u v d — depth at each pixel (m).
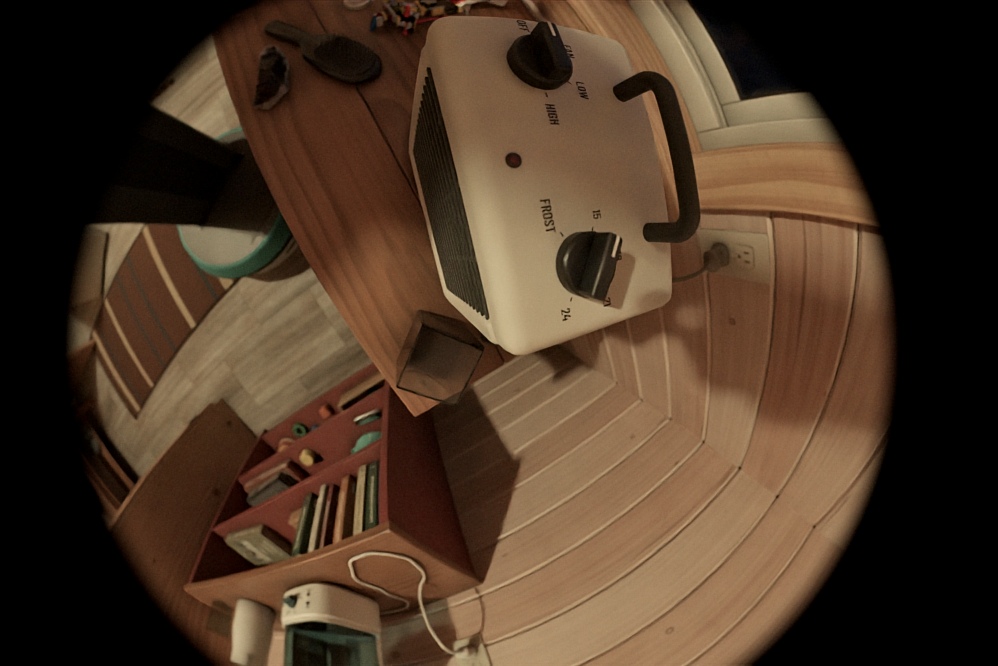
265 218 0.679
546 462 0.723
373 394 0.850
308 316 1.061
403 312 0.347
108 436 0.701
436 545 0.461
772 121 0.132
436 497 0.637
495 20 0.077
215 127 0.605
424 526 0.474
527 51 0.081
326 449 0.858
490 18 0.076
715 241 0.284
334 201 0.276
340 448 0.872
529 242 0.124
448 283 0.288
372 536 0.348
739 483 0.383
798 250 0.169
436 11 0.182
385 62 0.223
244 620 0.277
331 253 0.296
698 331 0.410
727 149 0.189
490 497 0.703
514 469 0.753
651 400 0.681
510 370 1.211
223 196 0.594
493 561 0.531
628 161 0.122
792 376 0.237
